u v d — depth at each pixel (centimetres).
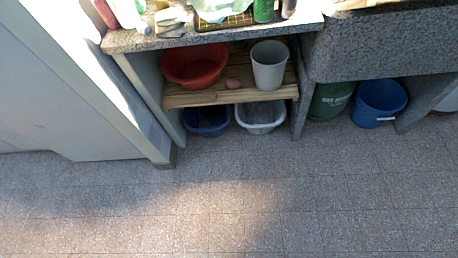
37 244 136.5
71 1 70.6
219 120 163.2
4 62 78.8
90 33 78.3
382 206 121.5
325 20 73.5
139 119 108.2
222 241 123.6
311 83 99.8
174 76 119.9
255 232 123.5
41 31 61.5
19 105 100.3
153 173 149.7
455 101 128.0
